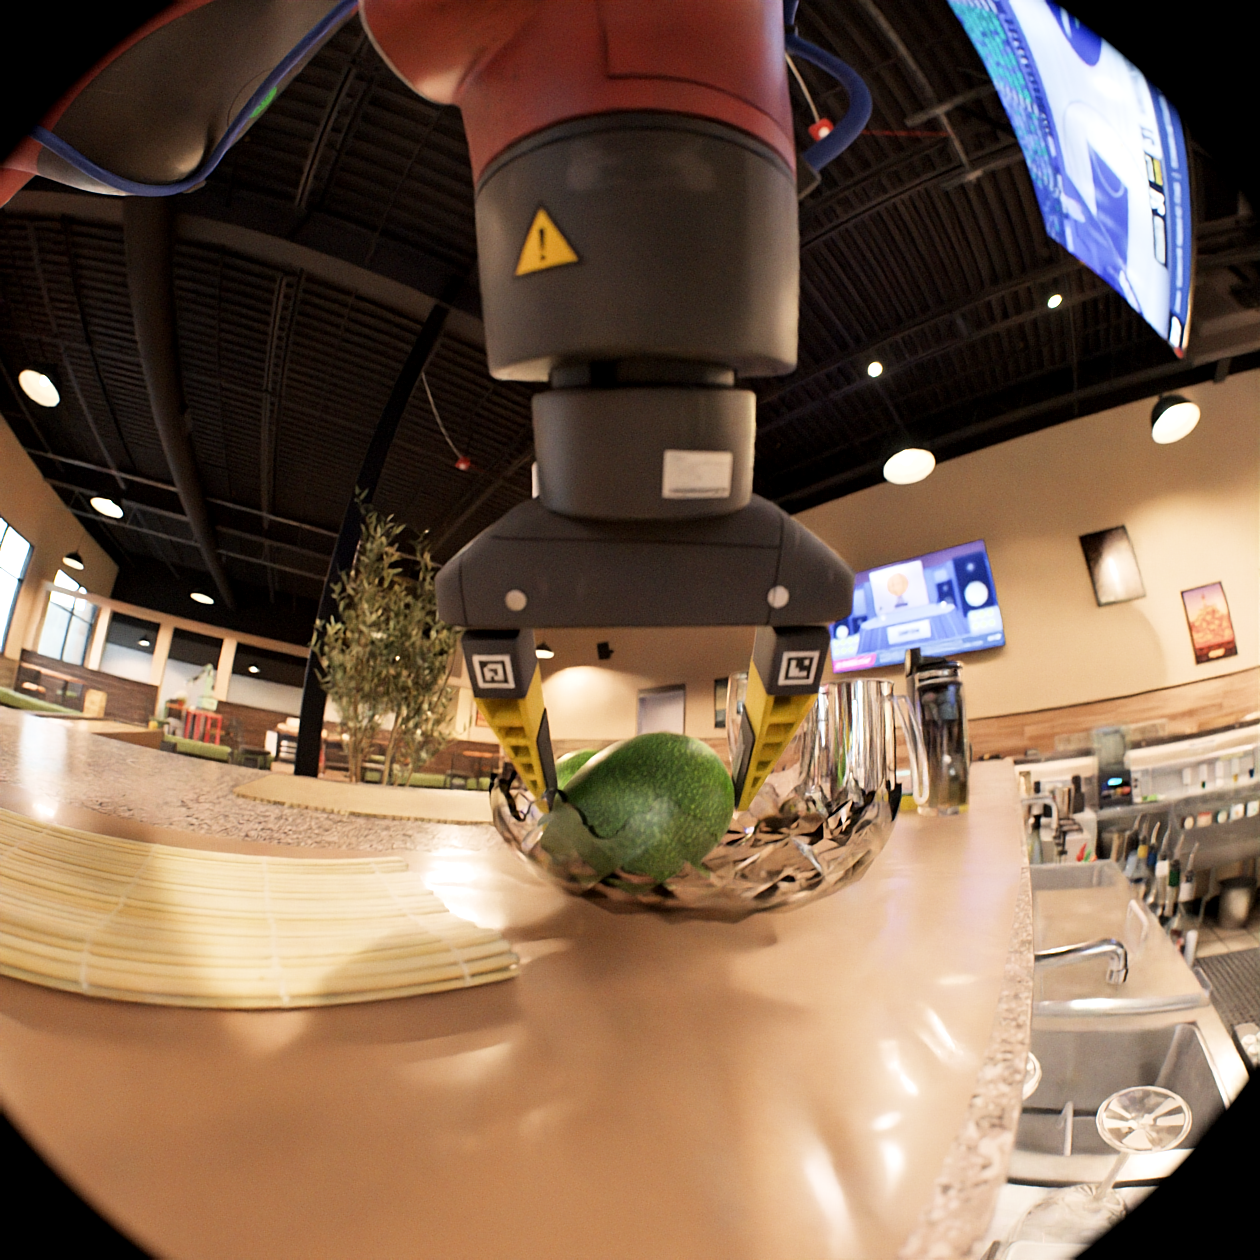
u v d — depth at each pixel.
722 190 0.053
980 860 0.202
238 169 1.312
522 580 0.117
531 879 0.228
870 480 4.647
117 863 0.079
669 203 0.054
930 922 0.132
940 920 0.131
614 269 0.061
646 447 0.087
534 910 0.173
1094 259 0.640
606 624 0.122
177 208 1.176
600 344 0.069
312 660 1.874
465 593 0.120
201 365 3.151
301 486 5.888
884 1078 0.052
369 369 3.829
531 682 0.152
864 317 2.947
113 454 4.018
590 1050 0.076
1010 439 3.257
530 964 0.121
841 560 0.116
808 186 0.066
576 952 0.133
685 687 6.353
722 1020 0.089
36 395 1.039
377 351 3.607
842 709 0.382
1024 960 0.079
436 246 2.531
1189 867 0.263
